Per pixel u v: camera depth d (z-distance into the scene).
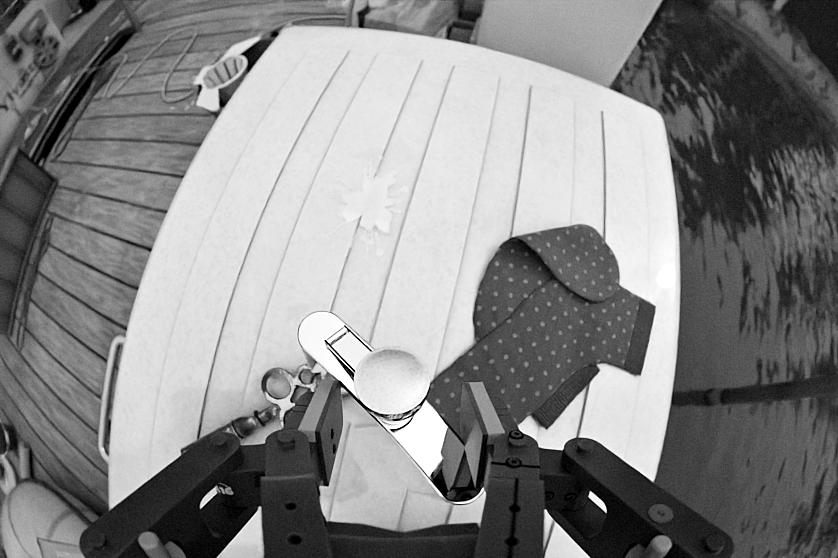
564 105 0.329
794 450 1.196
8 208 0.569
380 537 0.056
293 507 0.056
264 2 1.161
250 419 0.219
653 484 0.064
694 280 1.421
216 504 0.072
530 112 0.321
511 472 0.076
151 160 0.896
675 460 1.185
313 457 0.086
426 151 0.299
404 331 0.256
